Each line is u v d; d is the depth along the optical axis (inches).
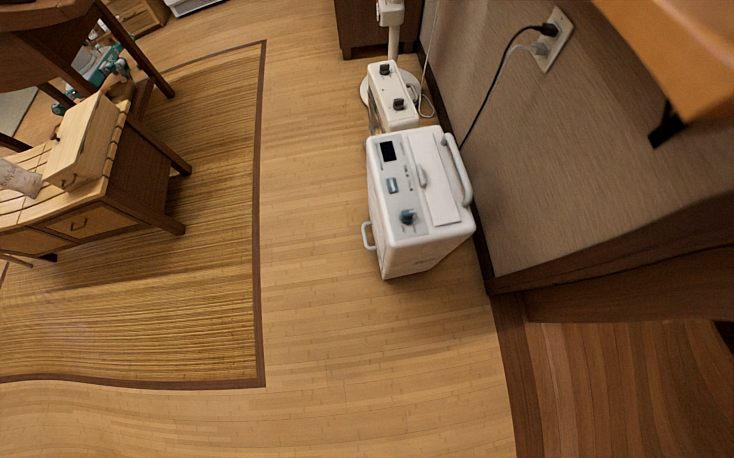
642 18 4.58
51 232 28.27
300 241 38.30
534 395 30.57
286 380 32.79
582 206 16.63
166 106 48.71
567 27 13.44
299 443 30.38
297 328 34.71
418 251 20.93
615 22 5.30
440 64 38.60
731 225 6.91
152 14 54.42
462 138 36.05
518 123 22.66
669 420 26.78
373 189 22.58
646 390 28.59
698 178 7.85
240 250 38.32
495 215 30.19
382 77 27.98
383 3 29.76
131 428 30.68
